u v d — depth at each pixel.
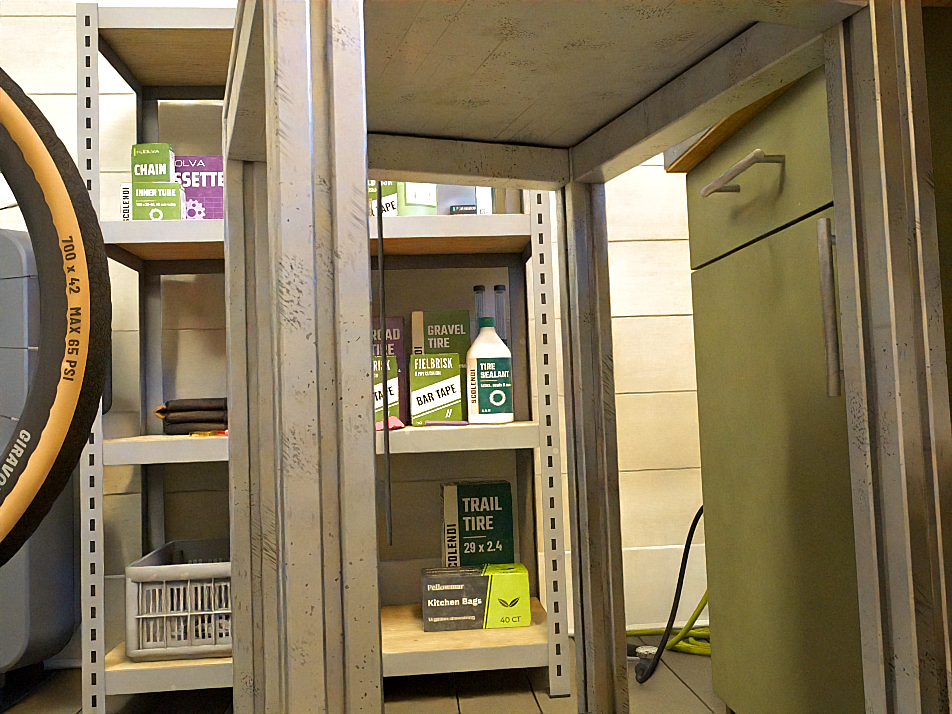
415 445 1.490
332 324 0.358
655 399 1.944
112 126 1.874
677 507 1.933
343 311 0.353
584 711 0.827
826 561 0.861
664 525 1.927
